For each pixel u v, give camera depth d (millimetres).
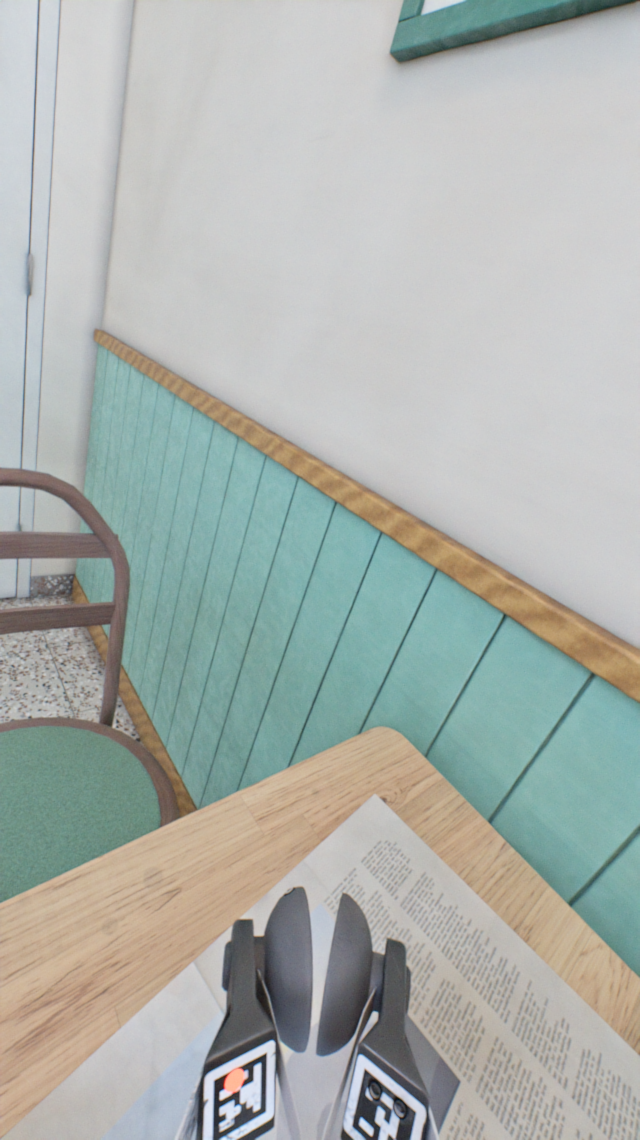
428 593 551
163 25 988
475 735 515
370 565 617
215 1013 278
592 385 421
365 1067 115
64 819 600
